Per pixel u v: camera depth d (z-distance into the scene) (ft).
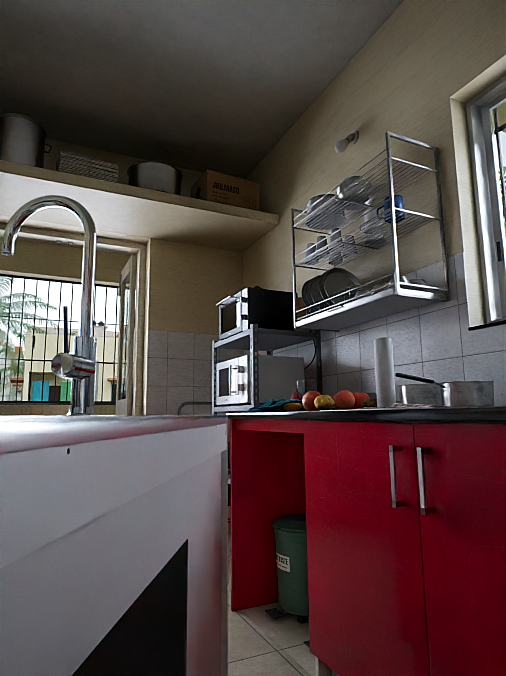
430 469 3.481
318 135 9.079
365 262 7.519
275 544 7.013
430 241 6.279
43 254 16.683
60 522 1.271
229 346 9.335
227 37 7.709
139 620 4.278
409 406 4.591
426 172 6.421
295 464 7.366
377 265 7.245
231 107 9.464
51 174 8.411
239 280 11.983
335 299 7.150
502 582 2.905
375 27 7.540
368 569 4.039
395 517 3.781
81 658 1.485
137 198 9.082
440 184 6.146
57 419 1.256
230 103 9.342
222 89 8.939
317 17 7.339
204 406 11.039
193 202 9.554
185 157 11.279
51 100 9.200
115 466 1.672
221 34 7.647
